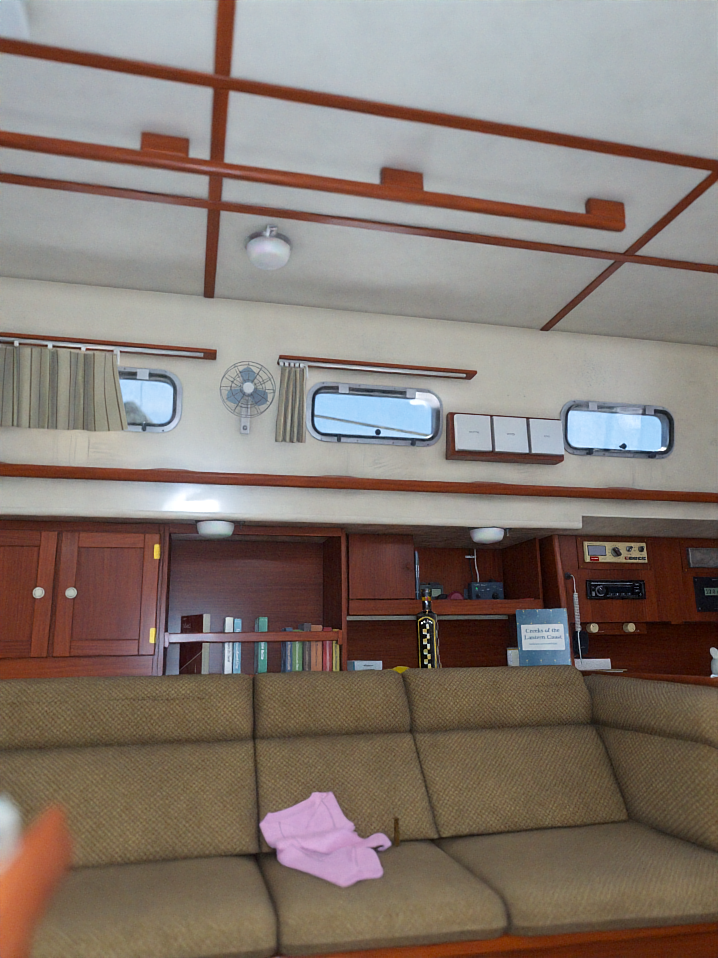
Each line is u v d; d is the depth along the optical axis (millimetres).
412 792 1768
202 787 1679
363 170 1601
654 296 2206
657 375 2527
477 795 1784
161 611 2172
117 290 2098
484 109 1426
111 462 2076
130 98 1381
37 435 2031
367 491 2257
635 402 2501
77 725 1731
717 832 1541
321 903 1305
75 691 1778
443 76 1341
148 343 2114
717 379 2586
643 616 2624
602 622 2619
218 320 2165
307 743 1842
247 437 2173
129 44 1259
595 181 1653
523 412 2397
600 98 1402
